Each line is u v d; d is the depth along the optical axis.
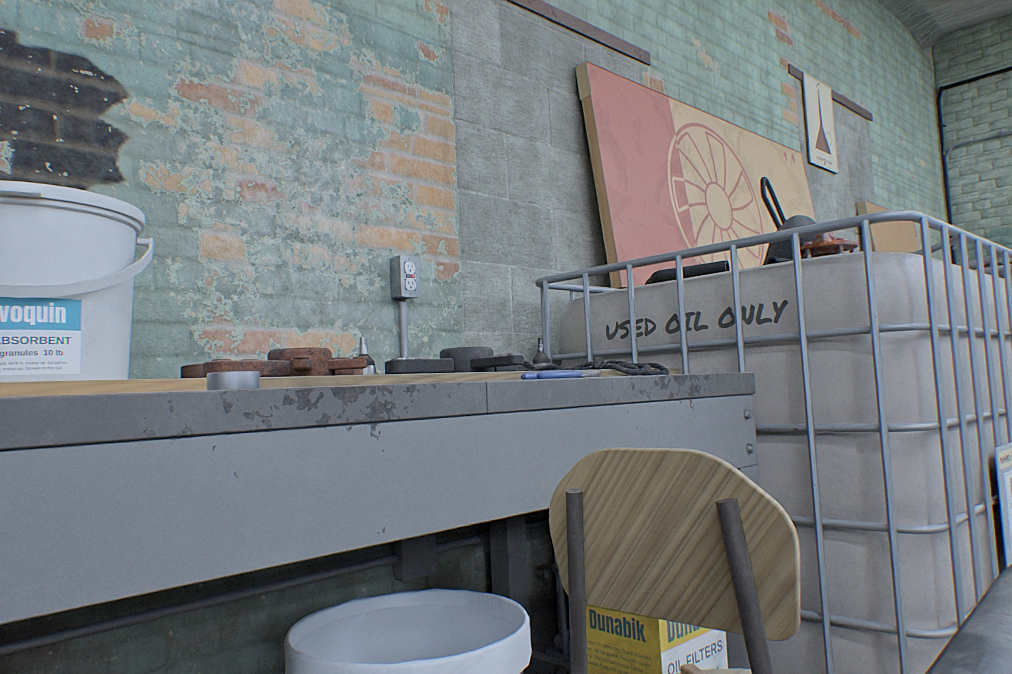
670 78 2.972
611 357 1.926
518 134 2.325
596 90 2.527
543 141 2.405
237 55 1.693
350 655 1.290
